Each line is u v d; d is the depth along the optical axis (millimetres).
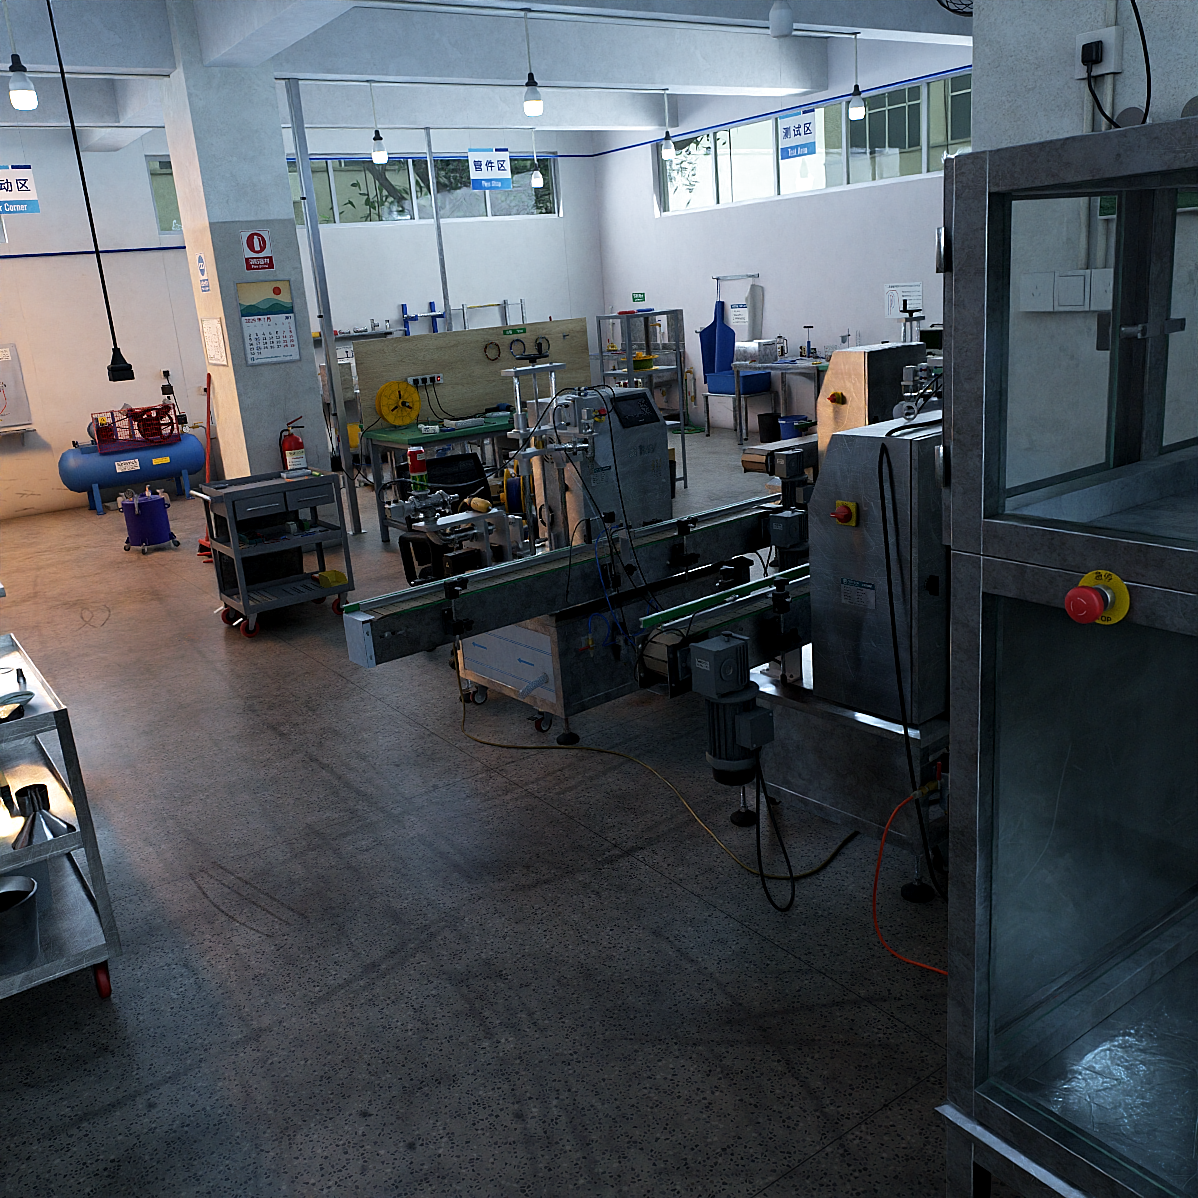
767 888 3179
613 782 3925
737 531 4610
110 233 10318
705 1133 2298
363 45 7617
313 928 3167
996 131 2544
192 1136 2407
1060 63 2387
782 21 4670
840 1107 2338
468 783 4012
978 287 1241
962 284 1257
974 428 1287
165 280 10663
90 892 3111
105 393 10541
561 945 2988
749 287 11430
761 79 9618
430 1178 2240
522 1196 2177
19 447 10208
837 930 2954
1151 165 1058
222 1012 2823
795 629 3183
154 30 6869
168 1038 2739
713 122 11358
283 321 7518
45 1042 2763
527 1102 2426
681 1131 2308
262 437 7581
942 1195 2100
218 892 3405
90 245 10241
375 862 3507
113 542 8828
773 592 3122
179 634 6161
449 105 10296
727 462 10146
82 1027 2809
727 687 2904
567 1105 2407
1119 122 2275
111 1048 2719
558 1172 2229
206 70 6965
